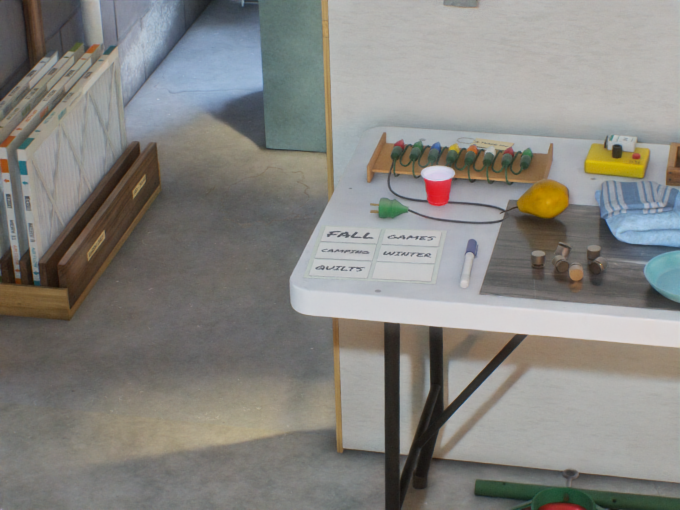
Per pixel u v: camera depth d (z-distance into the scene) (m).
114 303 4.178
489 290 2.684
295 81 4.790
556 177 3.024
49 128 4.082
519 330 2.659
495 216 2.903
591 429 3.463
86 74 4.326
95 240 4.236
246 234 4.467
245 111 5.138
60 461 3.616
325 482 3.529
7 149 3.973
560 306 2.643
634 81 3.109
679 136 3.139
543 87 3.151
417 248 2.809
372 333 3.467
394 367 2.858
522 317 2.647
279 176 4.755
